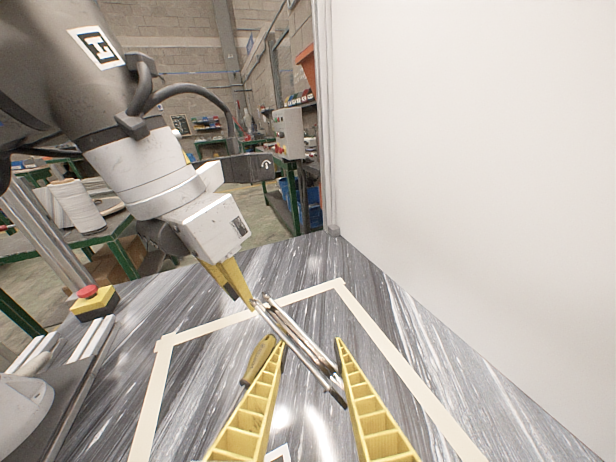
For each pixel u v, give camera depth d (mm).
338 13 537
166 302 604
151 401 384
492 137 299
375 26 440
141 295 640
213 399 377
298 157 1262
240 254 791
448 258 412
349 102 583
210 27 5957
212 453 86
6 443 299
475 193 338
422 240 462
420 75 375
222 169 215
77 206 1051
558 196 253
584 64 214
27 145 176
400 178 477
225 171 213
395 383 372
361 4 461
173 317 552
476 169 328
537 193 270
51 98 127
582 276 251
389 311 505
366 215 641
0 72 114
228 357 443
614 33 196
